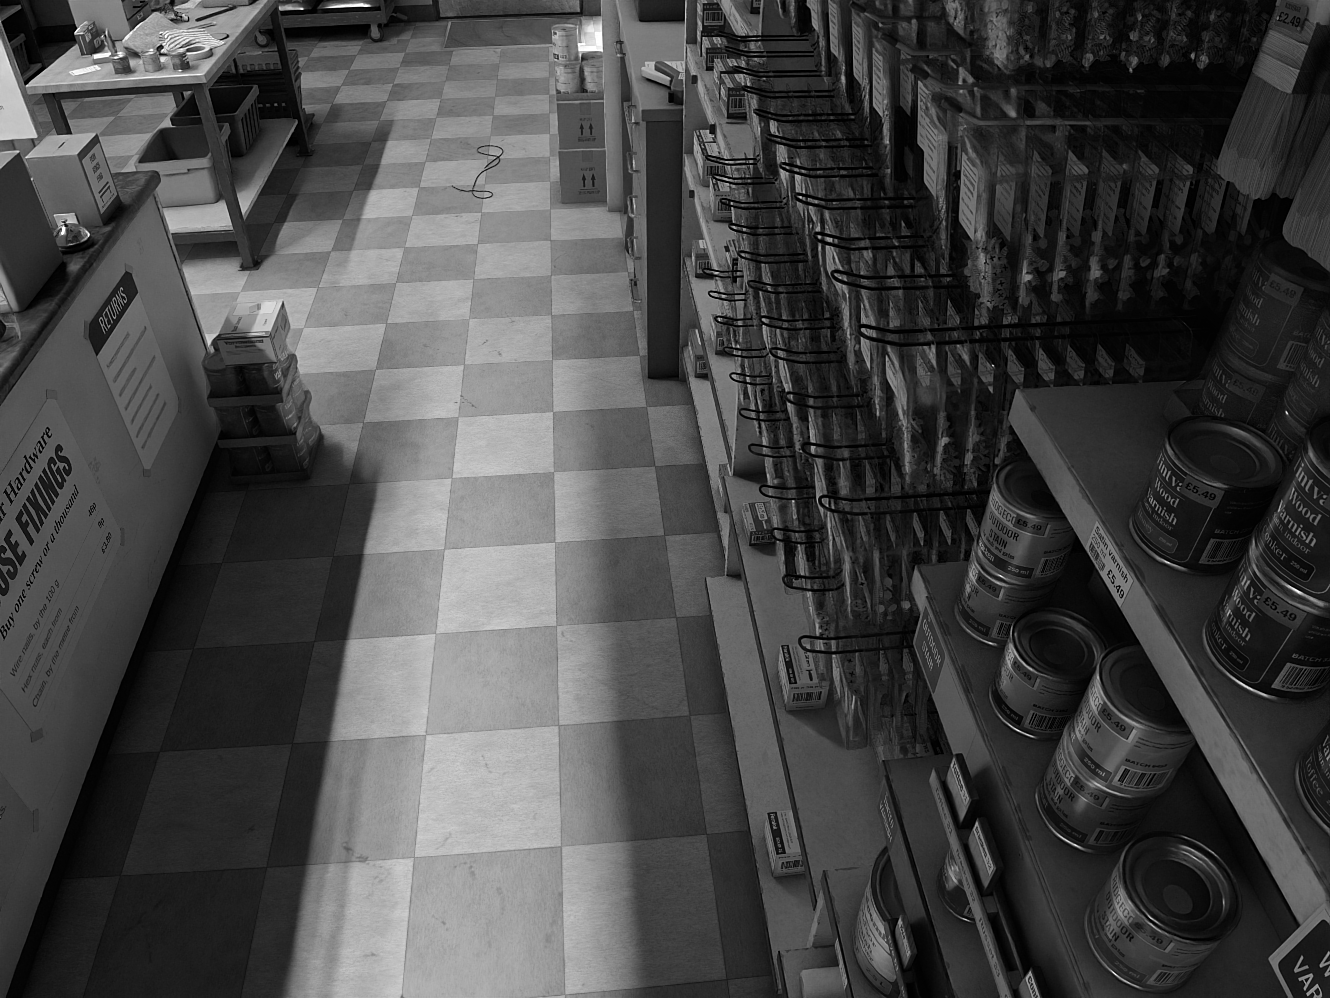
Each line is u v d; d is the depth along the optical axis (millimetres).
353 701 2235
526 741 2158
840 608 1248
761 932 1832
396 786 2067
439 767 2104
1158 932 571
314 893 1881
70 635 1959
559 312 3554
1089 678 715
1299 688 538
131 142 4858
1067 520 739
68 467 1993
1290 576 506
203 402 2755
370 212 4195
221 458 2907
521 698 2247
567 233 4038
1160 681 626
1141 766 614
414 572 2551
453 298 3630
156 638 2370
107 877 1894
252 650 2346
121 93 3326
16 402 1814
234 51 3672
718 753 2137
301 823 1996
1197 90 774
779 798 1896
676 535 2664
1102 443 732
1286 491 502
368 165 4589
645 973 1772
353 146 4773
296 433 2730
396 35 6226
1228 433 626
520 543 2637
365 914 1851
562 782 2079
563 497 2780
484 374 3248
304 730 2172
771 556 1953
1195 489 592
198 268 3817
